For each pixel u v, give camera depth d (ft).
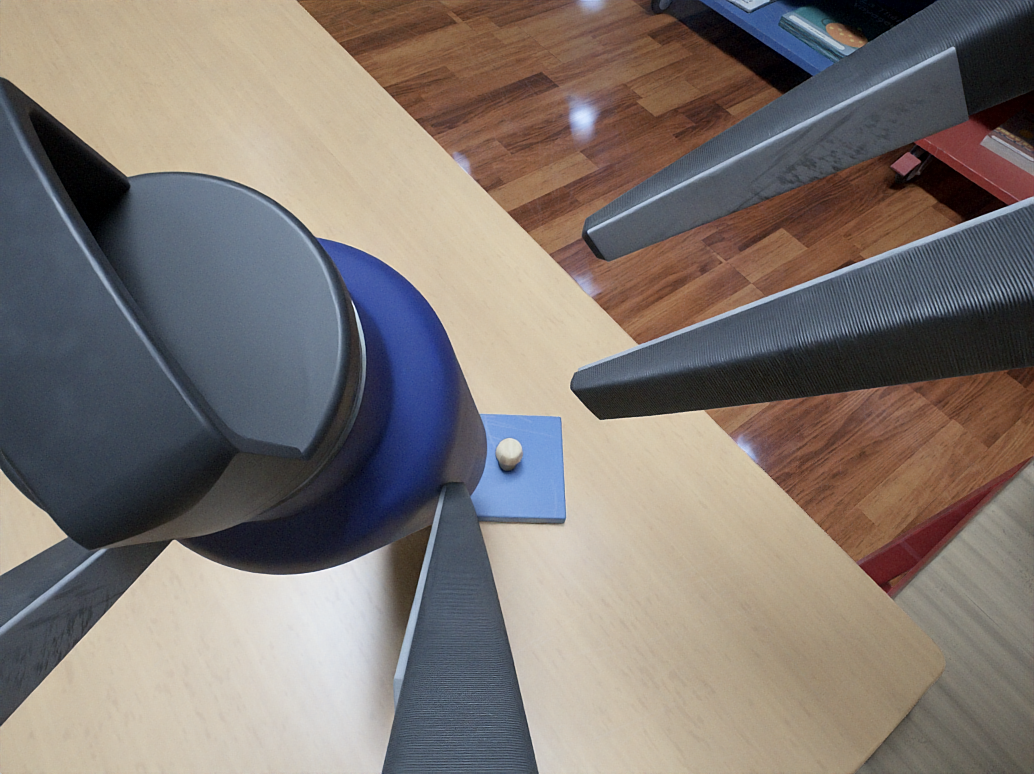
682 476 1.384
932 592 1.560
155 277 0.296
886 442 3.436
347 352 0.293
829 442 3.410
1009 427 3.546
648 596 1.244
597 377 0.371
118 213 0.300
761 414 3.471
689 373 0.335
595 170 4.410
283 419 0.286
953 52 0.351
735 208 0.438
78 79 1.922
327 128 1.892
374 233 1.687
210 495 0.222
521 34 5.210
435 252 1.668
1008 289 0.255
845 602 1.266
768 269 4.040
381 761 1.069
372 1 5.299
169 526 0.225
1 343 0.200
